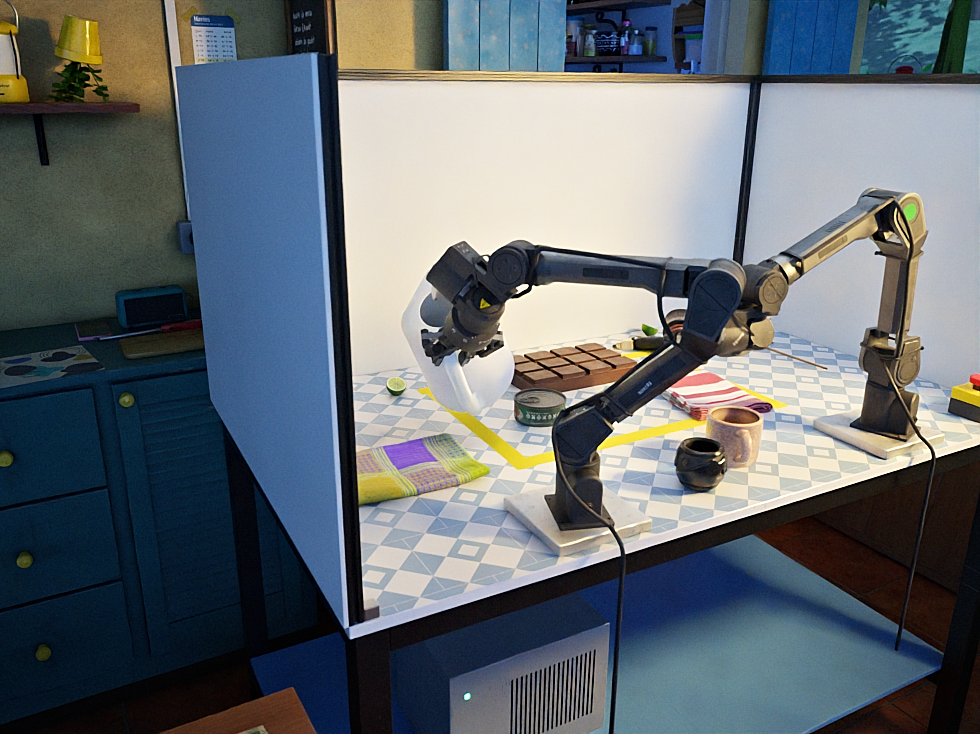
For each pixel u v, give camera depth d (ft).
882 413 4.845
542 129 6.095
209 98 4.036
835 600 6.713
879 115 5.964
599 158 6.403
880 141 5.987
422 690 5.066
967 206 5.491
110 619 6.276
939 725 6.051
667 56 10.986
